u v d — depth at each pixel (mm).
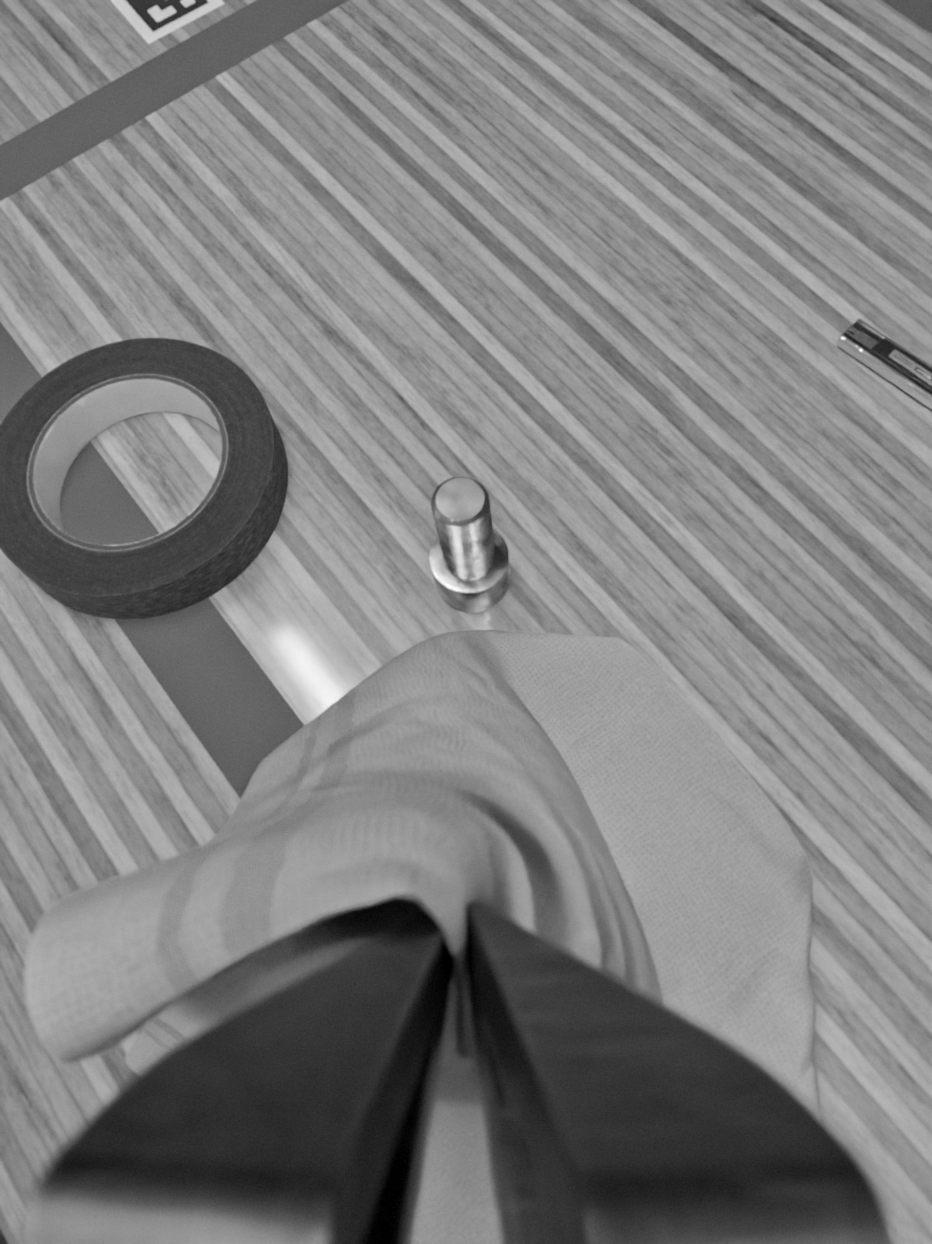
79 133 511
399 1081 91
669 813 358
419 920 128
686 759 365
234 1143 69
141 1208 63
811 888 344
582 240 463
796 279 446
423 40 521
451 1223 290
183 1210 63
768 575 392
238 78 519
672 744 368
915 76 489
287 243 474
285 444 431
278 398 440
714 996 331
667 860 352
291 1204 64
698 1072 81
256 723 383
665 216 465
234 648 395
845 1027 329
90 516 423
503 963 110
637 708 374
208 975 135
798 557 395
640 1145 69
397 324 451
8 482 404
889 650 377
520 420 427
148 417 441
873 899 344
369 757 247
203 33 534
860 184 465
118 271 474
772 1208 64
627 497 410
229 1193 64
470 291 456
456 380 438
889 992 332
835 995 333
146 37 536
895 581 388
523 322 447
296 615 399
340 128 501
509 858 167
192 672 393
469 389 435
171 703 389
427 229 472
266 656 393
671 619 388
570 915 179
